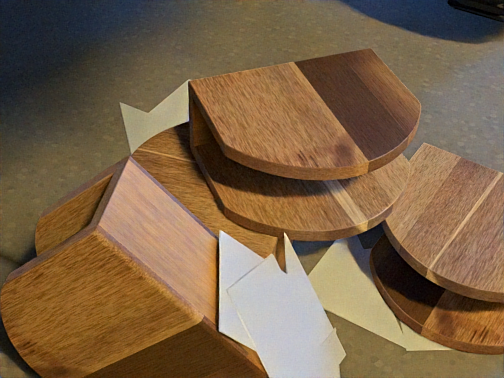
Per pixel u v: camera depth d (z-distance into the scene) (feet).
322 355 1.820
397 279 2.091
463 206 2.037
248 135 1.857
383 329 2.011
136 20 3.061
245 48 2.950
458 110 2.724
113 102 2.670
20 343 1.691
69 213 1.692
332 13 3.166
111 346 1.650
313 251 2.207
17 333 1.671
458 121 2.678
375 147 1.842
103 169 2.420
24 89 2.702
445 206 2.034
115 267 1.497
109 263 1.492
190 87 2.015
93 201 1.660
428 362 1.951
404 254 1.925
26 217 2.255
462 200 2.054
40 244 1.767
